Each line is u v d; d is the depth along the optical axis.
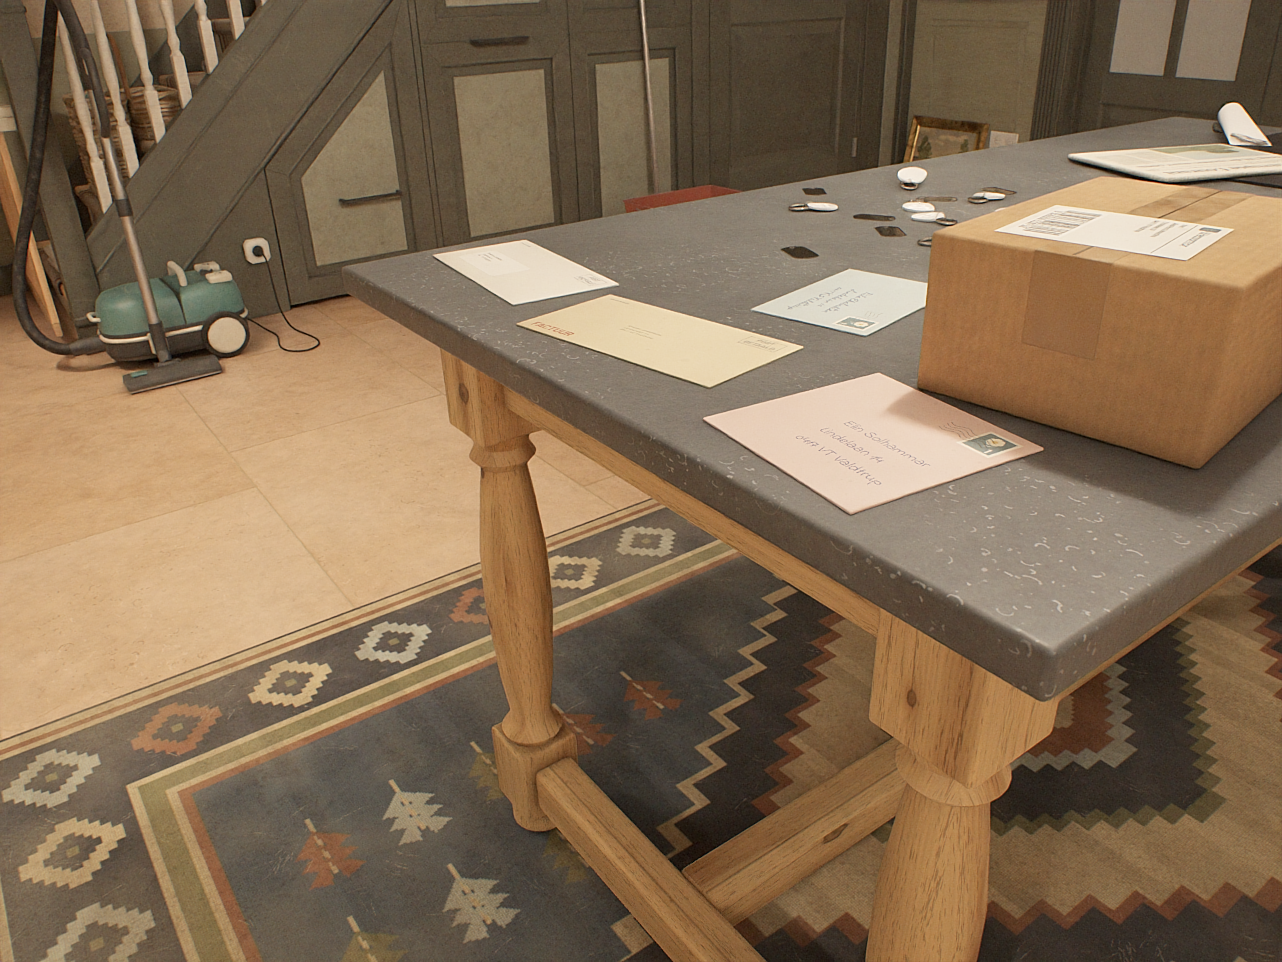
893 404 0.652
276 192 3.376
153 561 2.013
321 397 2.793
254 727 1.540
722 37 4.228
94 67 2.570
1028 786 1.378
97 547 2.071
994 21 4.517
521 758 1.247
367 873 1.279
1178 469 0.561
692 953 1.023
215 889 1.259
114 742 1.515
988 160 1.482
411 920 1.212
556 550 1.994
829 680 1.603
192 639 1.765
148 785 1.430
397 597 1.859
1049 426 0.619
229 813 1.378
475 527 2.099
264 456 2.452
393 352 3.114
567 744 1.280
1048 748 1.444
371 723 1.542
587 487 2.248
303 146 3.373
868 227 1.110
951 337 0.645
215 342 3.076
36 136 2.861
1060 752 1.436
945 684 0.573
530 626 1.171
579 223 1.171
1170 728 1.471
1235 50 3.840
